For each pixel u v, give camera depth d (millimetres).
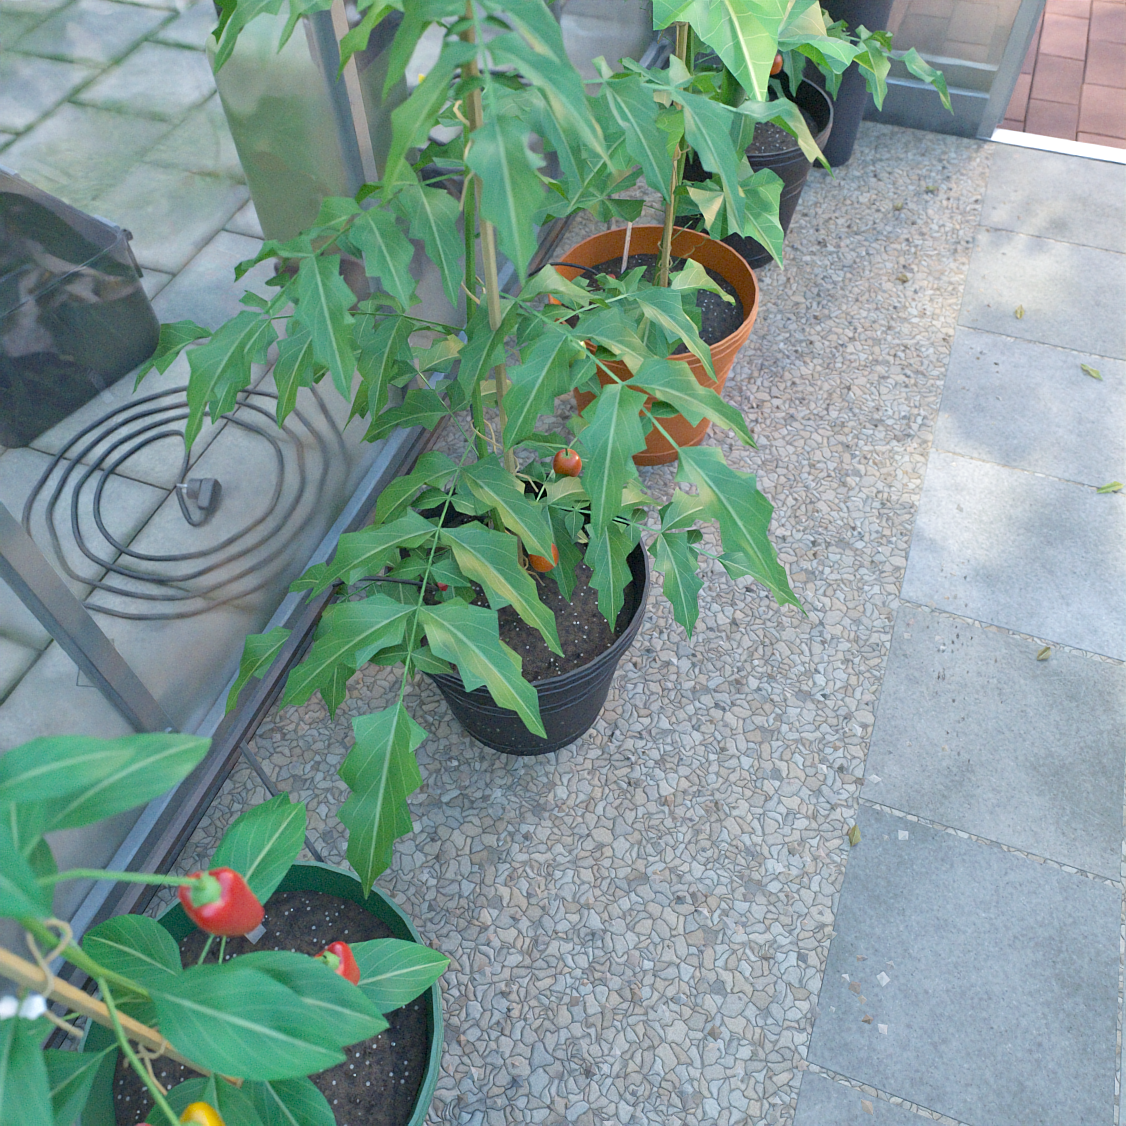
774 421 1512
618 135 1027
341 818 714
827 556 1354
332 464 1477
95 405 1563
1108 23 2264
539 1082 971
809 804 1139
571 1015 1007
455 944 1051
